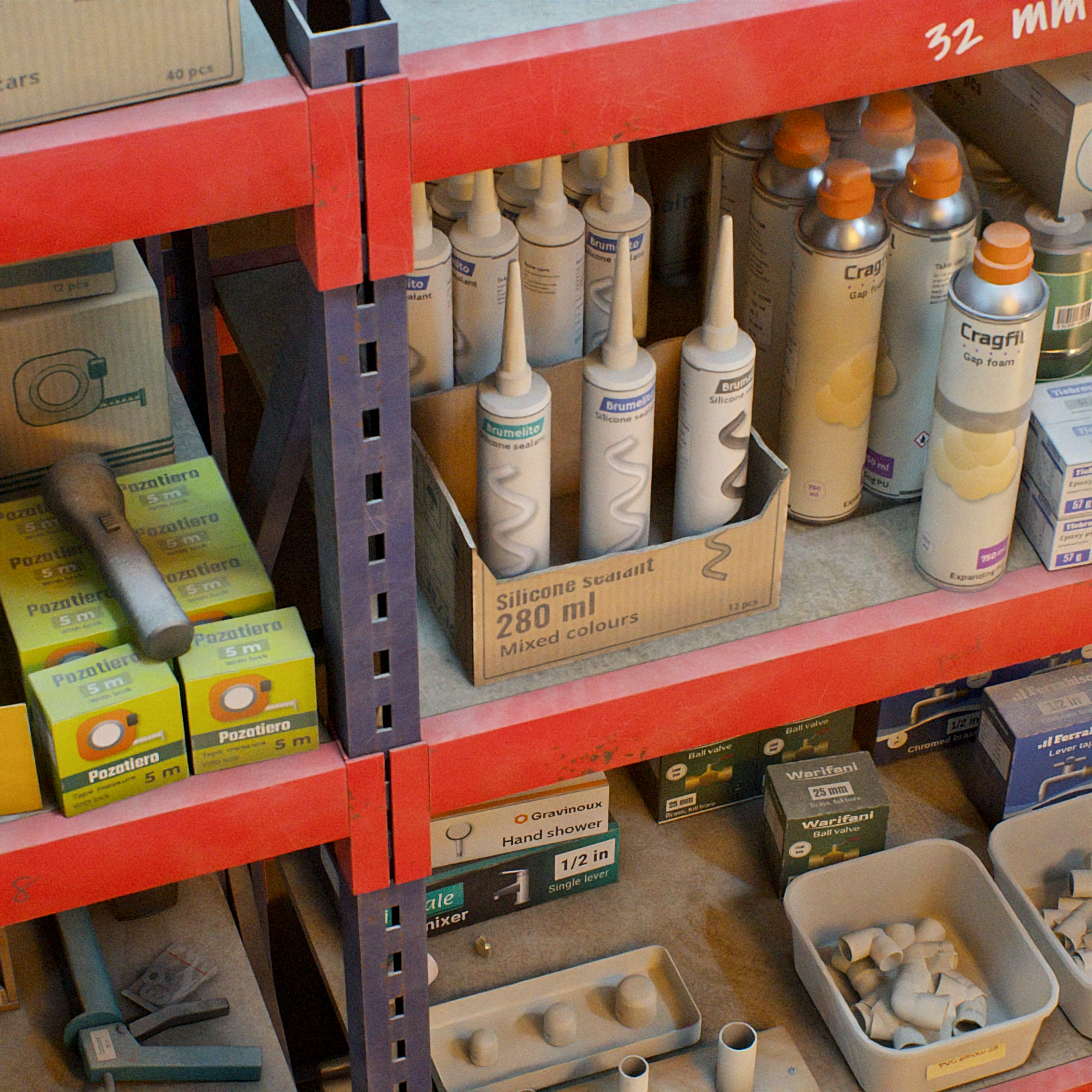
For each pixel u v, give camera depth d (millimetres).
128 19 1453
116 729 1769
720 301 1797
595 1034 2451
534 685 1895
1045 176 1987
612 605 1893
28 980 2498
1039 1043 2449
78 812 1800
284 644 1797
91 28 1448
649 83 1567
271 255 2281
